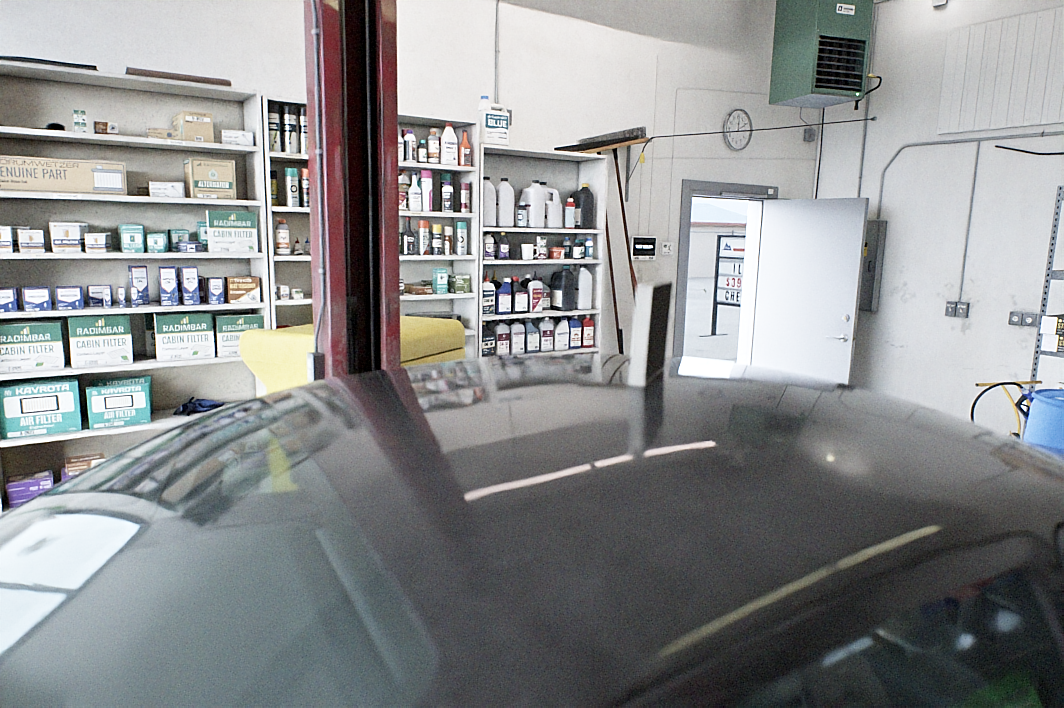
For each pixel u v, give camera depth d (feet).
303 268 13.369
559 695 2.112
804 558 2.709
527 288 15.361
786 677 5.895
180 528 5.872
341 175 8.020
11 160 10.060
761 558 2.685
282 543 5.921
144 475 5.905
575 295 16.120
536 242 16.189
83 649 4.401
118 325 11.092
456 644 2.300
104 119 11.284
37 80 10.741
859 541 2.849
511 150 14.546
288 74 12.726
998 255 17.477
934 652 4.467
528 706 2.079
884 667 4.454
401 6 13.673
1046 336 14.378
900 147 19.183
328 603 4.832
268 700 3.967
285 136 12.027
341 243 8.138
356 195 8.763
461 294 14.218
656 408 4.216
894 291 19.689
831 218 18.639
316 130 7.888
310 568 5.324
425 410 4.289
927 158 18.688
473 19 14.537
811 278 19.263
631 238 17.718
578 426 3.897
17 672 4.164
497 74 14.960
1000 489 3.464
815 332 19.289
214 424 5.846
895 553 2.848
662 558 2.662
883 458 3.643
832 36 16.742
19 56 9.829
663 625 2.349
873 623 2.621
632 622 2.349
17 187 10.144
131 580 5.258
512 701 2.089
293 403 4.977
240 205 12.560
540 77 15.620
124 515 5.899
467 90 14.701
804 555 2.725
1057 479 3.750
